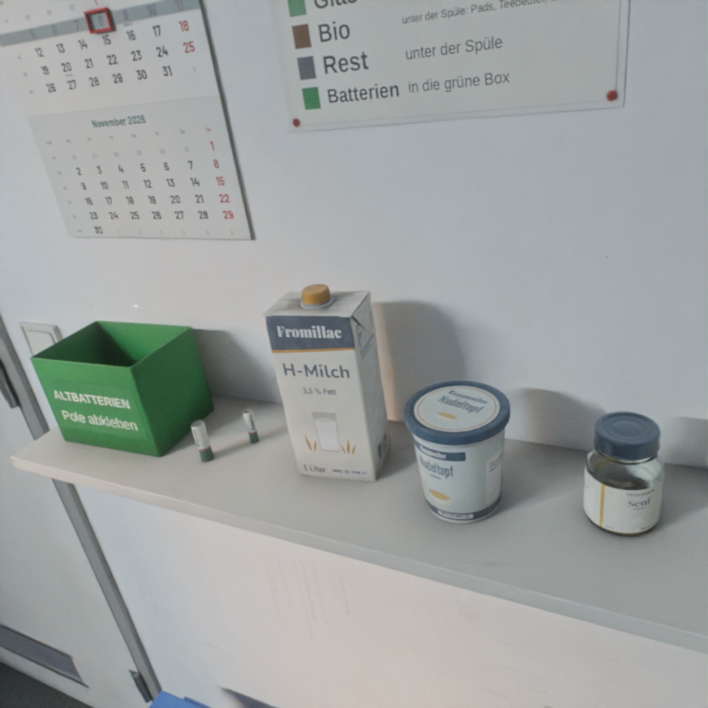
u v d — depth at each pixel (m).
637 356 0.569
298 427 0.630
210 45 0.612
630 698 0.777
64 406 0.751
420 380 0.691
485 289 0.605
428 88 0.538
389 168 0.590
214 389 0.852
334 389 0.593
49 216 0.834
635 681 0.760
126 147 0.713
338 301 0.583
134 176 0.728
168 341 0.724
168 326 0.771
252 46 0.594
